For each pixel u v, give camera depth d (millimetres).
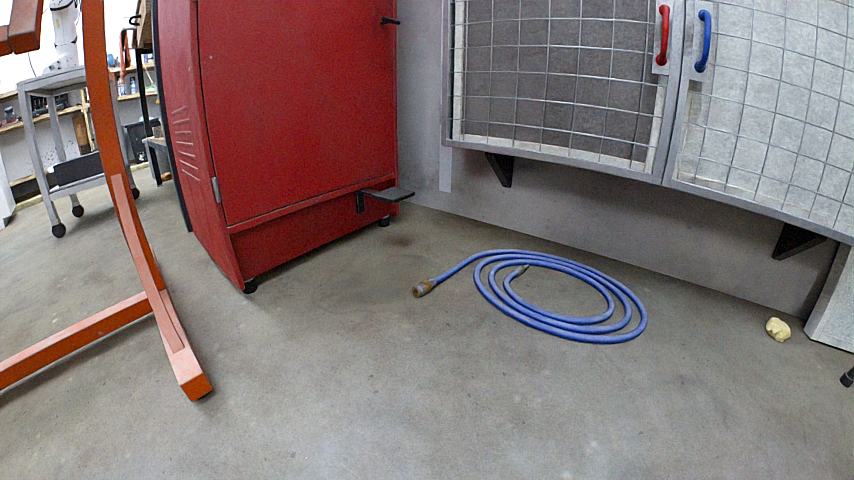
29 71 1186
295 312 523
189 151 482
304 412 337
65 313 404
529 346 456
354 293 586
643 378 370
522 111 593
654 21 374
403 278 639
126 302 412
